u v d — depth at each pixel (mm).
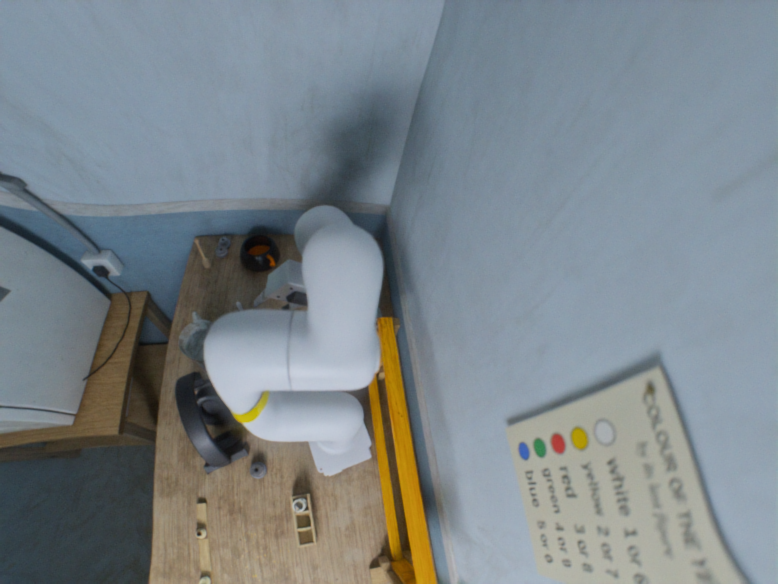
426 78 514
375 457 670
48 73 404
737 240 113
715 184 119
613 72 160
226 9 364
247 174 660
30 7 363
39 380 589
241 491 555
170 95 439
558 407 258
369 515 610
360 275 246
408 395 750
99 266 696
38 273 597
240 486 559
